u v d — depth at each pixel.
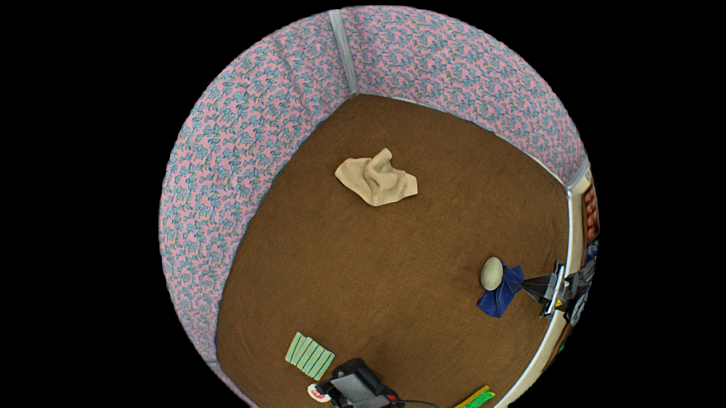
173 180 0.164
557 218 0.411
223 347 0.375
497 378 0.285
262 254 0.482
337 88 0.586
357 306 0.415
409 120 0.586
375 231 0.469
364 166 0.499
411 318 0.393
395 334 0.384
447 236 0.446
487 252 0.420
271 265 0.469
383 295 0.418
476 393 0.274
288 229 0.498
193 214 0.283
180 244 0.239
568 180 0.403
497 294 0.352
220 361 0.342
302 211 0.510
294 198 0.529
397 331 0.386
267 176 0.533
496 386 0.271
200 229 0.325
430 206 0.475
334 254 0.461
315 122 0.618
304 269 0.456
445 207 0.470
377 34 0.340
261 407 0.259
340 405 0.210
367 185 0.506
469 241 0.435
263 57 0.220
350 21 0.279
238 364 0.353
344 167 0.491
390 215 0.478
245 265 0.477
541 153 0.453
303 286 0.442
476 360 0.329
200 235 0.329
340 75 0.556
